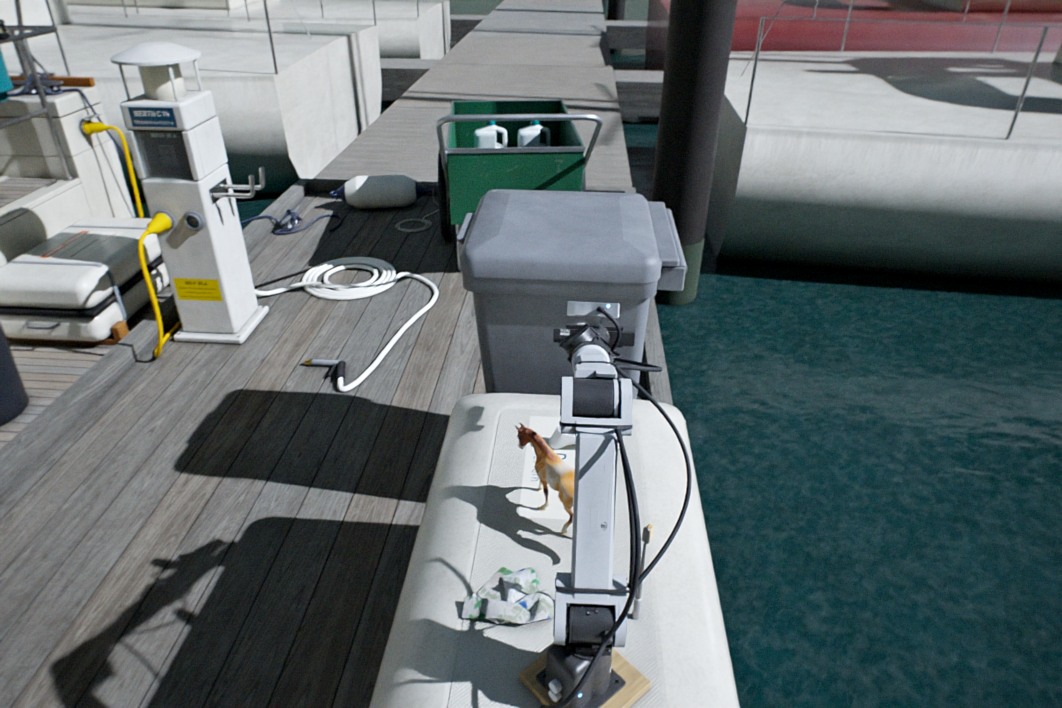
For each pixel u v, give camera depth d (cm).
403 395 264.8
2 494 217.7
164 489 220.3
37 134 333.7
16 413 250.7
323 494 219.0
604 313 117.5
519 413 152.2
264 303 327.4
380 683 104.0
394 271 353.8
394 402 261.0
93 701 160.1
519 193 194.9
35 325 285.1
